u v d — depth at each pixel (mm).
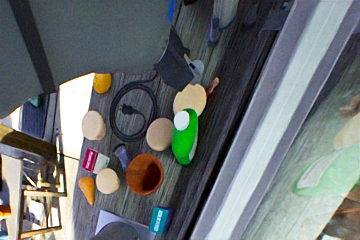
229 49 494
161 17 168
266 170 364
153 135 563
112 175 648
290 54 344
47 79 145
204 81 531
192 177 600
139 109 618
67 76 155
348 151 341
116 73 622
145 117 616
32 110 1792
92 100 676
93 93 668
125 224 699
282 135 343
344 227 516
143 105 610
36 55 128
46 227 1842
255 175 372
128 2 136
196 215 1415
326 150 352
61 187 1871
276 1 395
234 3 432
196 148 577
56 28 123
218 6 438
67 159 1768
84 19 127
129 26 148
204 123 554
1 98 142
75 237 853
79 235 841
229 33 487
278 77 357
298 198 384
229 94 515
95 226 795
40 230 1712
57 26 123
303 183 376
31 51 125
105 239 566
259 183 373
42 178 1641
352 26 283
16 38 118
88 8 124
